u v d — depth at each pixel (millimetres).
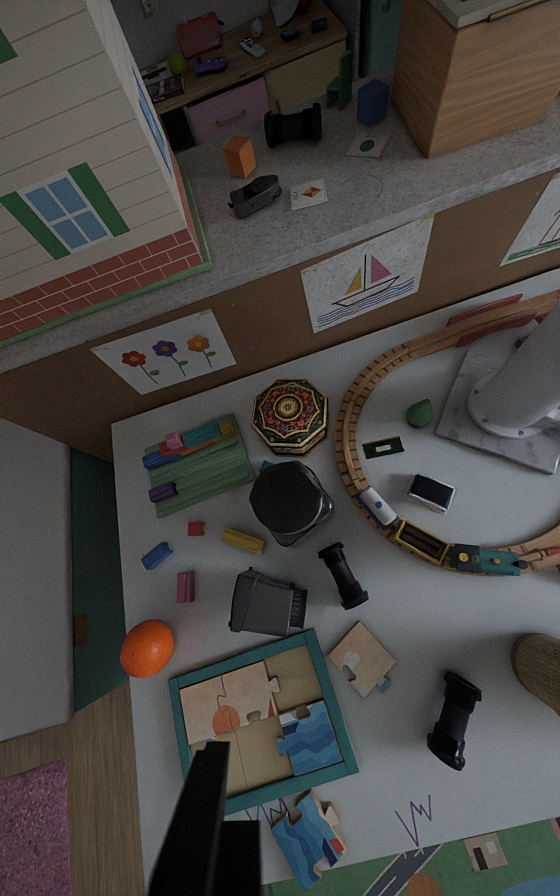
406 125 481
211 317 502
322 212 454
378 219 430
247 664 460
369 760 407
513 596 439
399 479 521
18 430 861
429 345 585
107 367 539
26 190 321
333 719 420
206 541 543
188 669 481
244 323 533
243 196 461
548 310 566
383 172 459
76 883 870
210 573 524
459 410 531
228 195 506
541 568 437
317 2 1322
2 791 973
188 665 483
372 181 457
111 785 933
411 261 509
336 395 594
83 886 866
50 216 346
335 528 513
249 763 425
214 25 1278
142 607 525
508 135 440
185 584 502
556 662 335
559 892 710
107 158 316
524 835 749
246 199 457
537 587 438
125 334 486
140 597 531
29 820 936
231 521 548
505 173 418
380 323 632
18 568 720
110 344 496
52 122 284
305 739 417
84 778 951
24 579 708
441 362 579
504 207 465
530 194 458
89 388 573
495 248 534
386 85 467
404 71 451
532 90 402
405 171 452
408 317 640
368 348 617
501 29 346
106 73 267
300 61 1248
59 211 344
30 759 995
